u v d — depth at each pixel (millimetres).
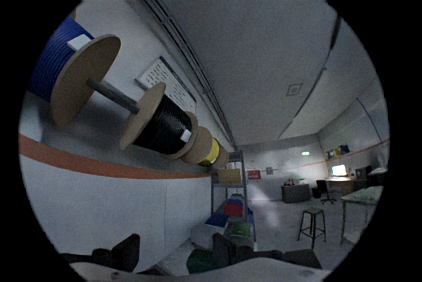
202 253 333
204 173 932
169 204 443
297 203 2069
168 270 191
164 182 454
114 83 264
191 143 296
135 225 245
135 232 231
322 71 645
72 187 109
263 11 351
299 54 638
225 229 596
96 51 61
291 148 3206
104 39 55
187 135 290
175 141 266
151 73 443
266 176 3389
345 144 1235
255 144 4149
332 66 504
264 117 2140
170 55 659
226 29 610
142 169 356
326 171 2062
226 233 537
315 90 975
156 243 283
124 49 275
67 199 84
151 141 214
